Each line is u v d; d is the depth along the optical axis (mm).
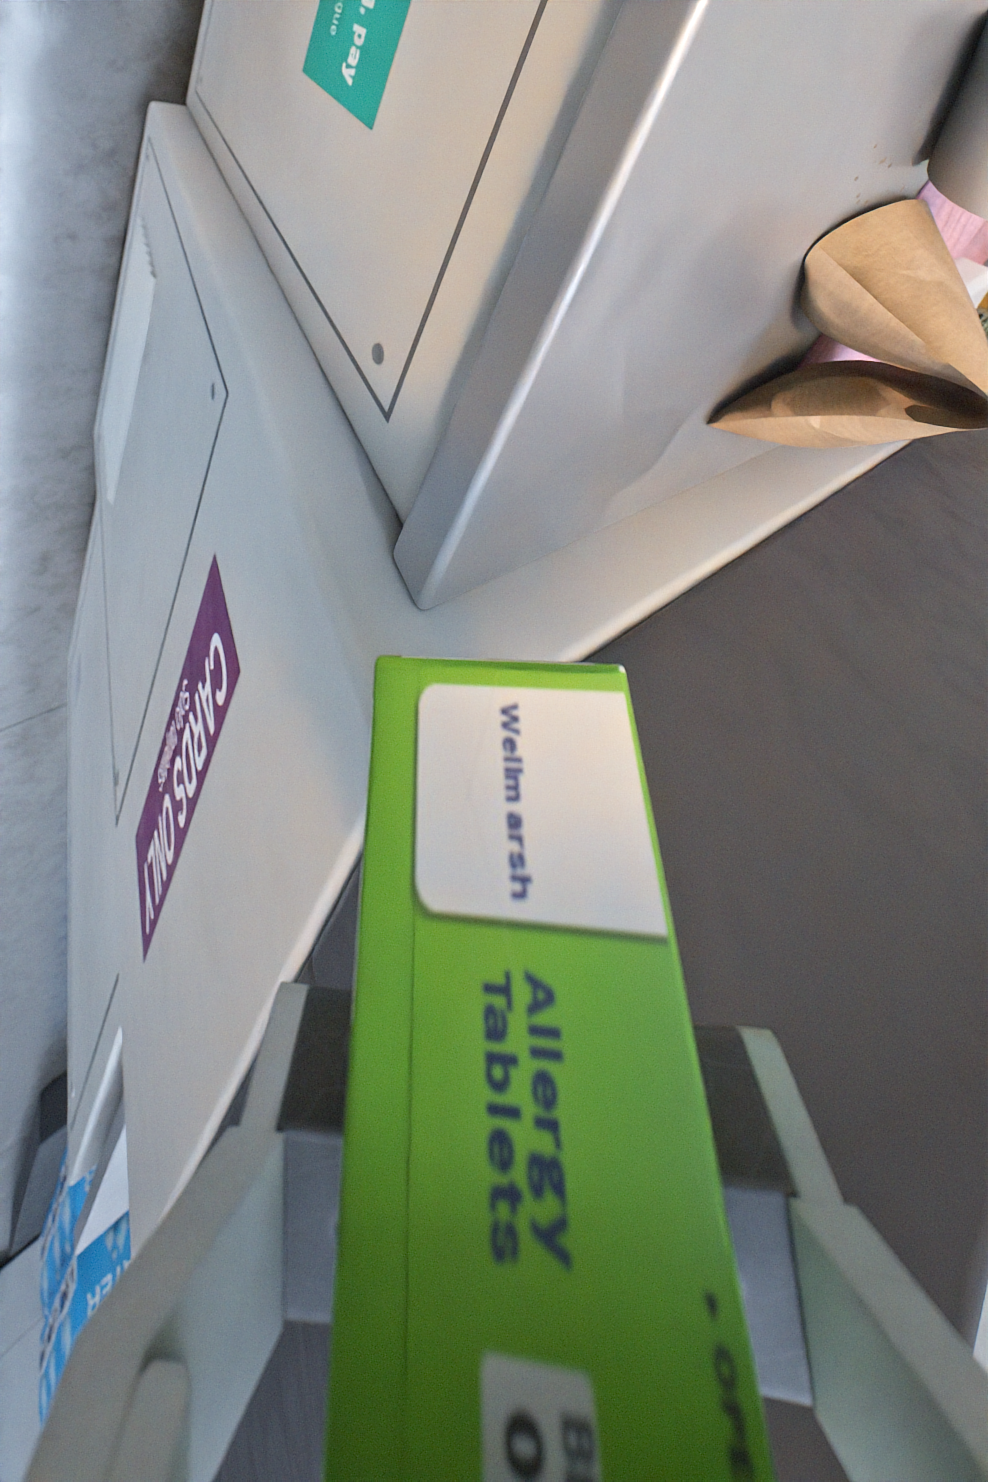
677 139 154
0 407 810
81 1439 52
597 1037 70
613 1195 63
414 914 80
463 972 75
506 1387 57
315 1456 162
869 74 198
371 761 93
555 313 164
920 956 160
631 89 149
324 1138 71
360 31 303
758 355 271
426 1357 59
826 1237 62
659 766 183
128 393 564
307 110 355
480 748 91
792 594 266
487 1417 56
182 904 300
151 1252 63
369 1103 70
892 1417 55
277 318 341
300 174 355
